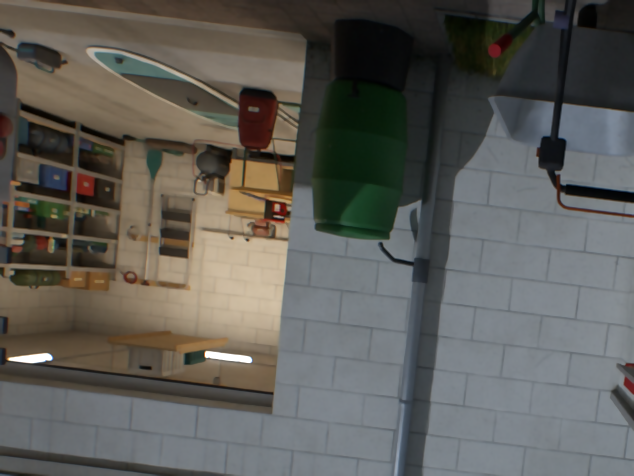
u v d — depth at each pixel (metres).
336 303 4.890
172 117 8.182
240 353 10.481
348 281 4.876
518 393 4.928
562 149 2.192
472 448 4.965
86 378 5.216
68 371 5.213
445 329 4.896
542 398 4.929
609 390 4.919
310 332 4.909
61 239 9.592
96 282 10.295
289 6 4.135
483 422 4.949
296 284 4.882
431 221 4.745
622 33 2.872
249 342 10.713
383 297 4.882
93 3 4.515
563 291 4.865
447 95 4.762
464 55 4.350
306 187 4.825
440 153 4.728
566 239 4.834
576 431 4.946
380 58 4.259
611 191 2.305
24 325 9.686
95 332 10.727
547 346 4.898
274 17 4.355
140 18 4.700
